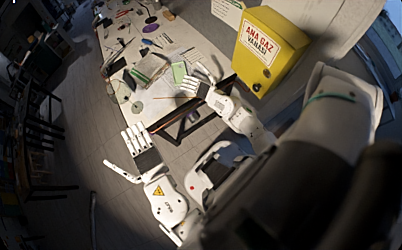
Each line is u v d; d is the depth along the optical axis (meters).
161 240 1.125
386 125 0.853
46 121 1.229
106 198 1.249
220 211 0.108
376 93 0.096
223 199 0.124
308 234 0.052
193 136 1.444
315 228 0.052
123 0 1.122
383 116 0.888
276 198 0.076
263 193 0.085
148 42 0.812
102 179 1.314
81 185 1.279
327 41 0.248
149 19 0.915
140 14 0.973
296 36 0.297
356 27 0.140
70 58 1.960
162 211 0.262
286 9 0.302
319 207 0.056
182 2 0.738
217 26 0.649
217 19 0.607
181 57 0.786
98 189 1.277
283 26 0.308
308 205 0.060
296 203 0.065
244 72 0.545
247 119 0.511
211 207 0.127
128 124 0.675
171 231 0.254
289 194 0.072
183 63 0.765
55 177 1.284
